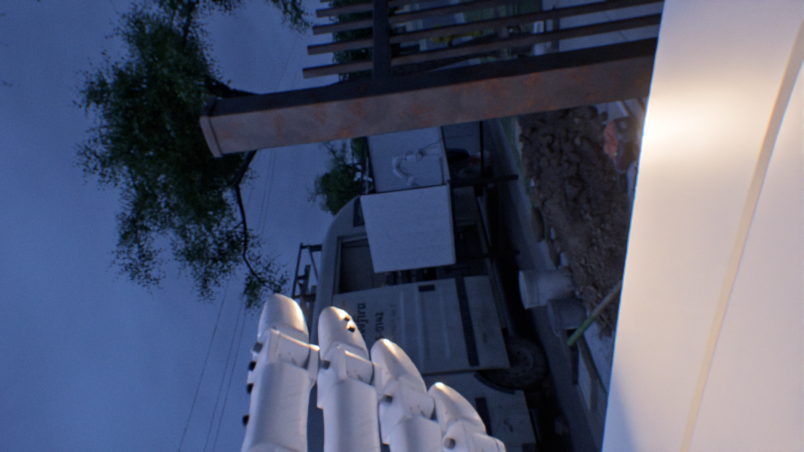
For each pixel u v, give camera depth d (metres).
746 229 0.478
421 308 6.808
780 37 0.414
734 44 0.468
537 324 6.496
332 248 8.024
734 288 0.508
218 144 0.966
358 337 0.182
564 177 3.717
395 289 7.132
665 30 0.584
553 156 3.831
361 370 0.165
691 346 0.607
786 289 0.437
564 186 3.705
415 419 0.159
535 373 6.001
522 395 5.748
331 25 1.359
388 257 7.139
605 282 3.539
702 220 0.550
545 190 4.057
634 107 2.898
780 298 0.446
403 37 1.254
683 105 0.562
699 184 0.548
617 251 3.350
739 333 0.510
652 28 2.598
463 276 7.550
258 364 0.151
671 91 0.585
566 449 5.753
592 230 3.588
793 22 0.401
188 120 6.615
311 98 0.942
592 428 4.598
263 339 0.159
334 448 0.139
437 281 7.127
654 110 0.630
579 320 4.307
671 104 0.588
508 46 1.143
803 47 0.394
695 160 0.550
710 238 0.539
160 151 6.570
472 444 0.165
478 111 0.936
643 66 0.897
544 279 4.567
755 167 0.456
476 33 8.272
